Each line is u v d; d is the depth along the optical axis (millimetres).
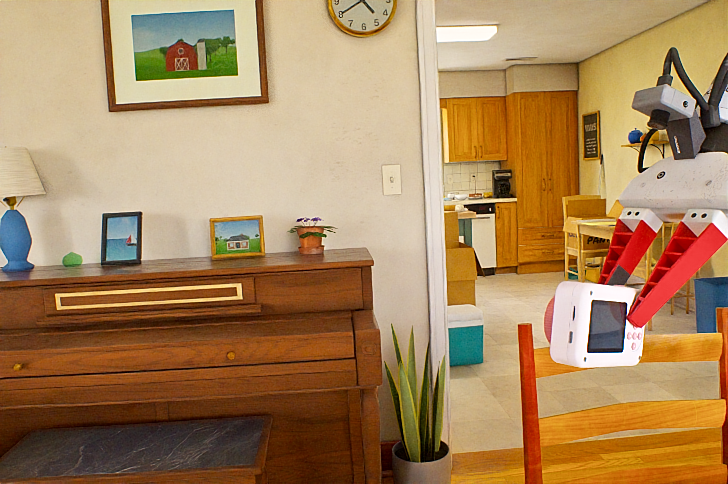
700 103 469
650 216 505
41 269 2041
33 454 1586
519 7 4273
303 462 1945
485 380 3390
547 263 6890
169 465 1500
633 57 5377
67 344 1629
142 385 1613
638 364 3494
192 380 1620
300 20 2158
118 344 1607
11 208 2040
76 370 1599
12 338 1726
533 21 4691
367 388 1676
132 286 1832
